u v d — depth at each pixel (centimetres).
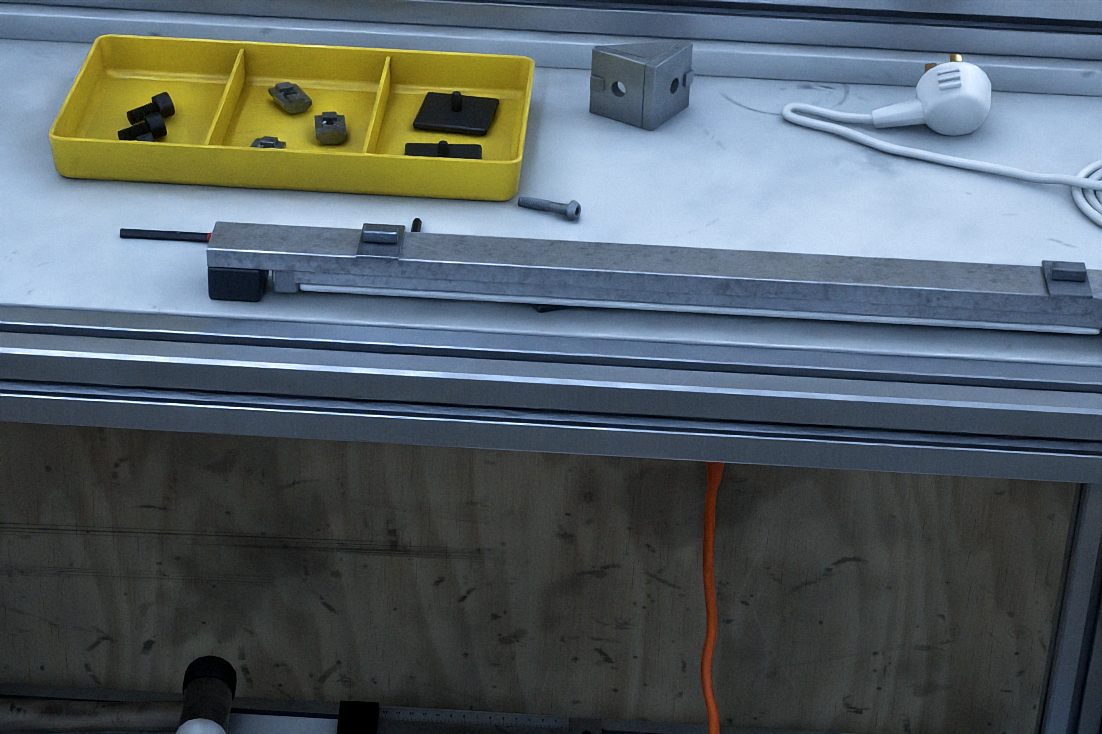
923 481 195.7
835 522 198.1
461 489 198.3
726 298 119.0
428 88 139.9
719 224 128.5
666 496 197.6
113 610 206.1
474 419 116.6
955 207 131.0
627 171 133.2
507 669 207.1
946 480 195.5
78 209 127.5
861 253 126.4
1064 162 135.8
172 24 143.7
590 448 116.9
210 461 198.1
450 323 119.2
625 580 201.9
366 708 194.1
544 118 138.3
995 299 118.0
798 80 143.6
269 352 116.4
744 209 130.0
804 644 204.3
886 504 197.0
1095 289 118.3
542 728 194.3
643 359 117.1
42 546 203.2
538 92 141.1
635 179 132.4
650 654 205.6
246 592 204.5
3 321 117.9
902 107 137.4
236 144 133.8
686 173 133.2
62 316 118.5
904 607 201.9
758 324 120.1
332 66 139.7
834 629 203.3
